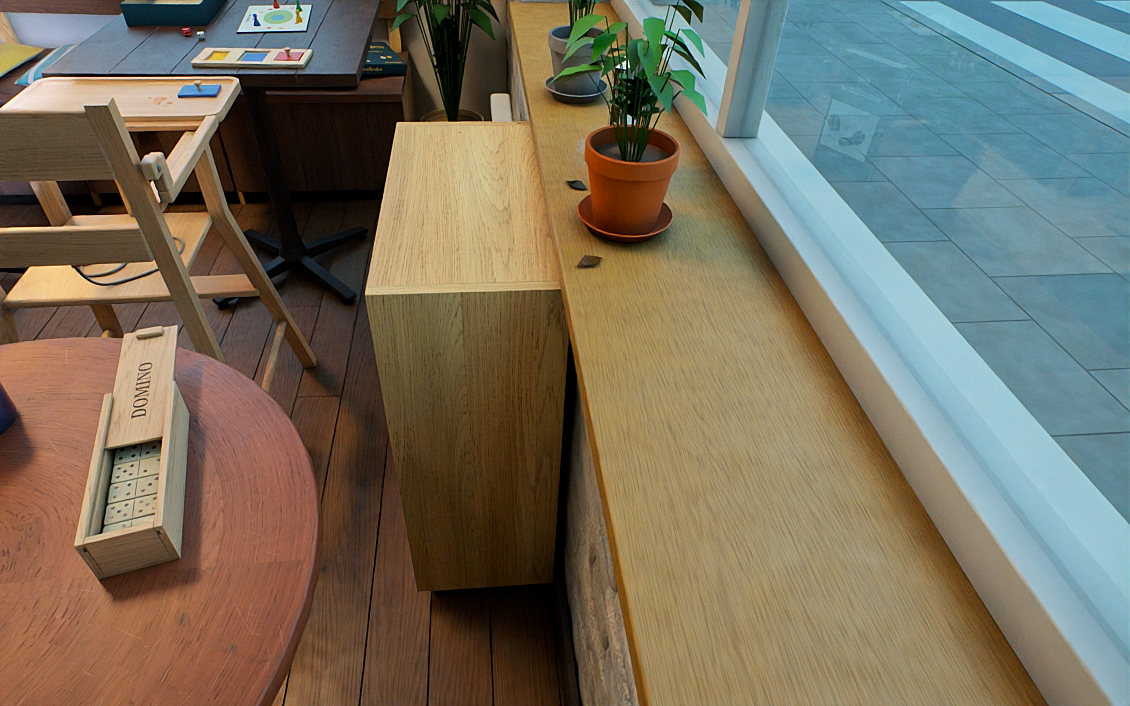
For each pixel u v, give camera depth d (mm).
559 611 1294
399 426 1057
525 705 1257
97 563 583
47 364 801
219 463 698
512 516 1235
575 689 1153
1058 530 541
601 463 648
